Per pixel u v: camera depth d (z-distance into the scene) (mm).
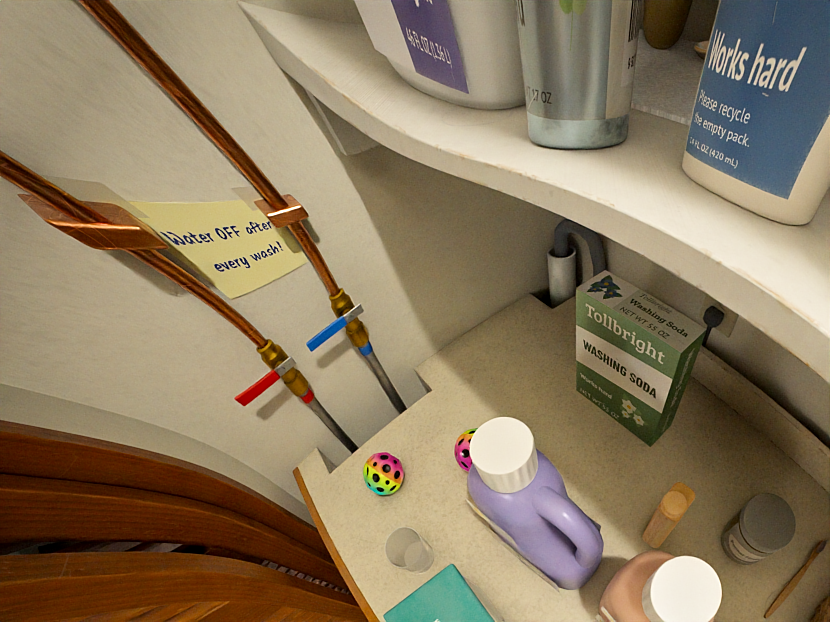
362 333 522
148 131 297
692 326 454
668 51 320
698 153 146
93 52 281
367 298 525
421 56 229
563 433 648
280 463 576
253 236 349
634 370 523
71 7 275
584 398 681
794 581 529
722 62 118
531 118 174
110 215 295
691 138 146
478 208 555
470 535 566
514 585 534
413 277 568
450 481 605
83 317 331
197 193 318
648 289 705
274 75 311
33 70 278
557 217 699
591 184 156
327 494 588
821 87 105
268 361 413
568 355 726
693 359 495
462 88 221
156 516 361
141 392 375
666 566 286
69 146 291
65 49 278
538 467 377
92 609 306
